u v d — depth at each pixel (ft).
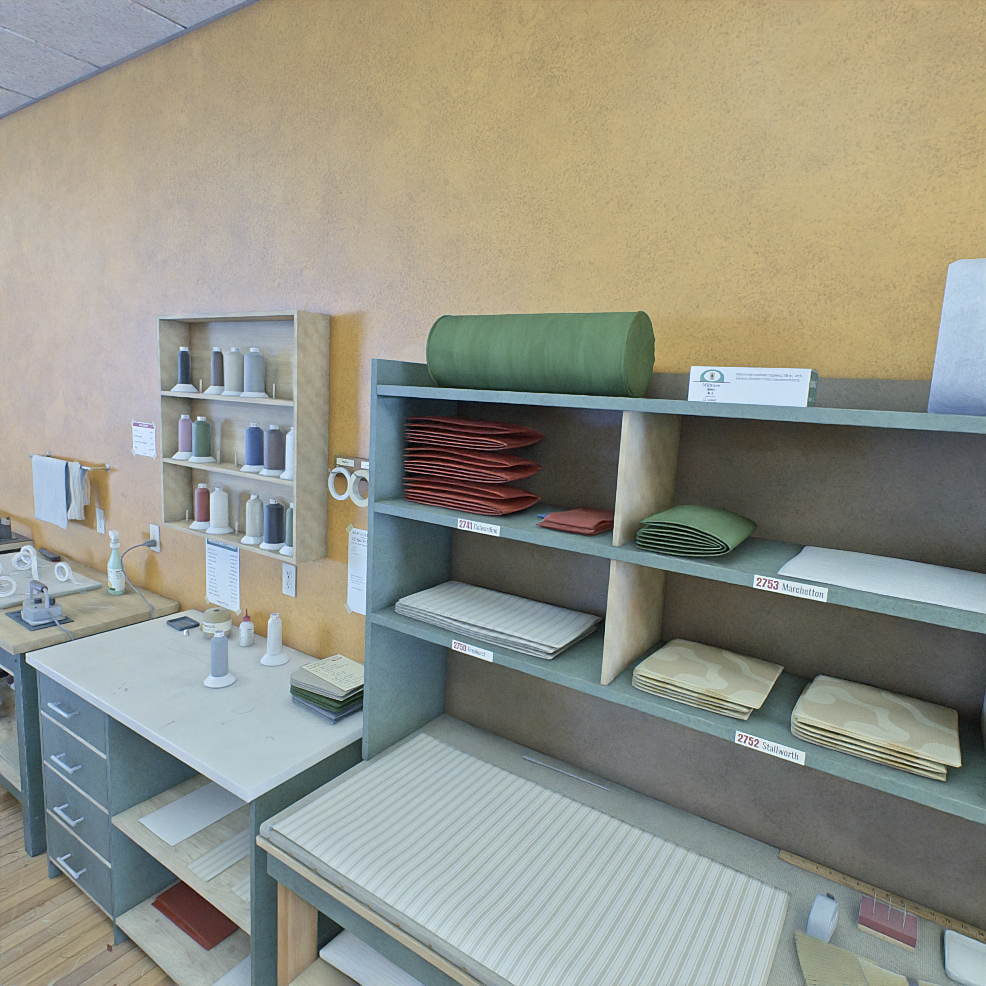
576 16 4.885
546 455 5.364
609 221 4.897
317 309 6.767
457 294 5.749
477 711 6.046
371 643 5.259
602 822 4.784
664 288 4.714
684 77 4.493
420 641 5.805
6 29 7.696
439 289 5.854
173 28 7.453
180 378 7.764
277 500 7.082
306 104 6.564
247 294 7.384
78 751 6.704
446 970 3.658
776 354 4.337
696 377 3.840
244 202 7.256
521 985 3.430
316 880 4.252
